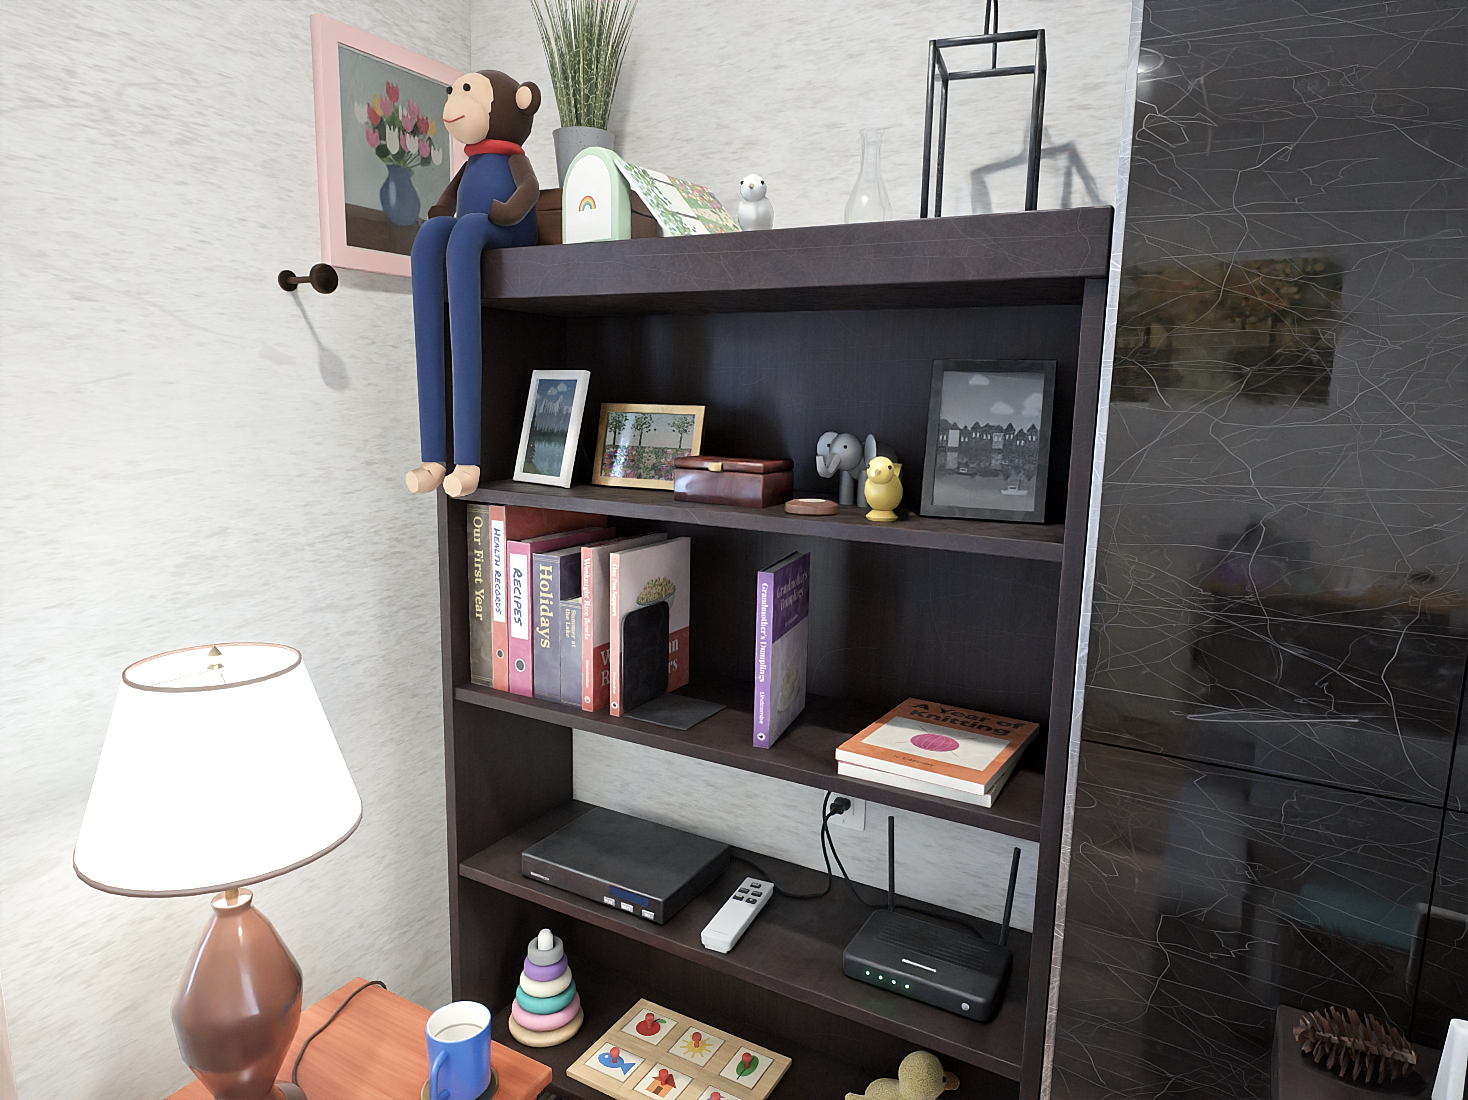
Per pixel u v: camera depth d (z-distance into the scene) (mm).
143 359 1235
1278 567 821
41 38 1100
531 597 1414
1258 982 874
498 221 1300
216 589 1354
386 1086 1257
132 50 1187
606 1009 1665
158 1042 1345
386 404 1583
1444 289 740
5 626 1127
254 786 1015
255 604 1409
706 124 1458
